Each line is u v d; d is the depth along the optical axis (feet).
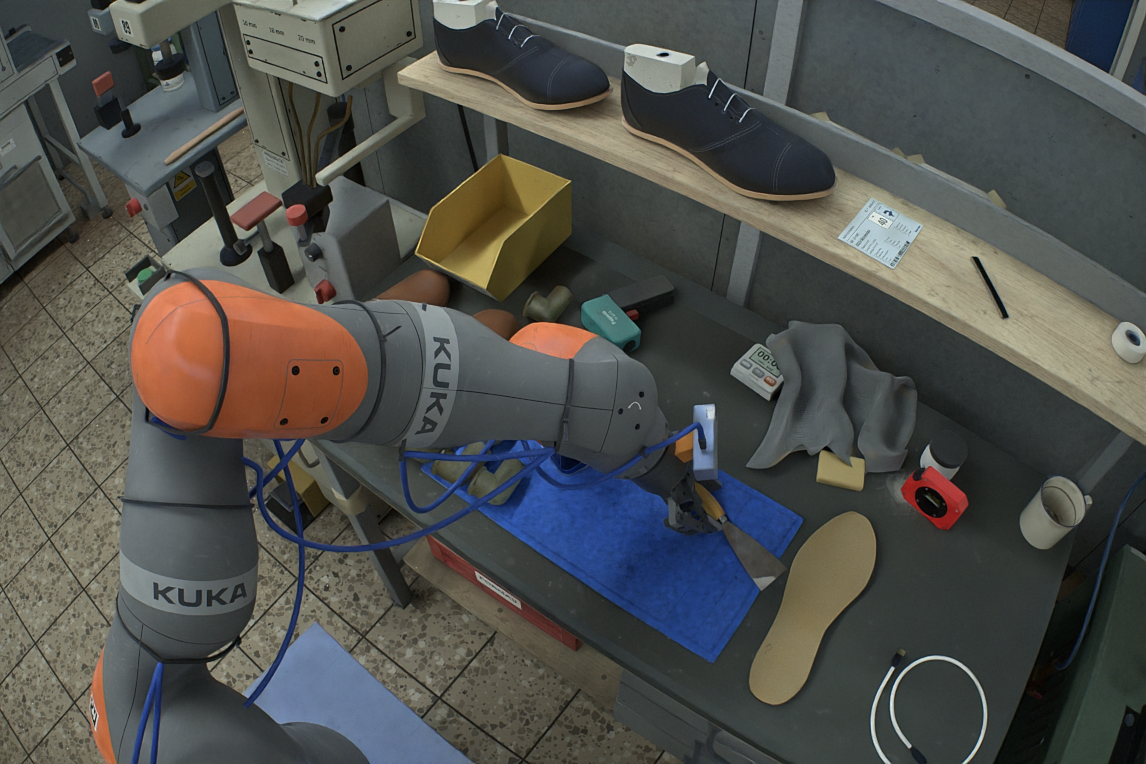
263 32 3.546
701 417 2.924
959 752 2.588
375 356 2.015
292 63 3.581
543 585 3.138
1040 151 2.893
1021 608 2.969
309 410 1.859
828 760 2.629
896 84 3.187
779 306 4.693
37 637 5.570
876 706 2.756
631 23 3.897
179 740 1.899
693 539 3.247
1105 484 3.763
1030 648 2.842
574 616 3.052
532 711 5.496
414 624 5.930
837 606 3.022
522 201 4.461
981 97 2.931
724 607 3.049
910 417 3.639
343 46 3.415
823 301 4.430
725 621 3.010
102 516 6.427
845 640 2.947
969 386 4.085
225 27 4.105
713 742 3.135
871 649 2.914
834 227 2.742
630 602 3.072
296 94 4.422
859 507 3.339
